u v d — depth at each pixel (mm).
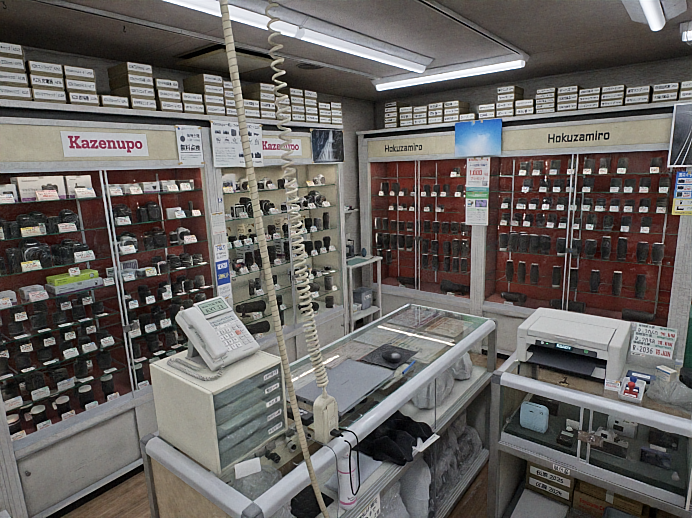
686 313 3138
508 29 2415
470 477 2458
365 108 4842
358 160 4837
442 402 2268
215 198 2923
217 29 2235
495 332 2514
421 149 4201
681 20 2365
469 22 2243
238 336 1501
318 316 3881
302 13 2038
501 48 2819
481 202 3917
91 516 2382
